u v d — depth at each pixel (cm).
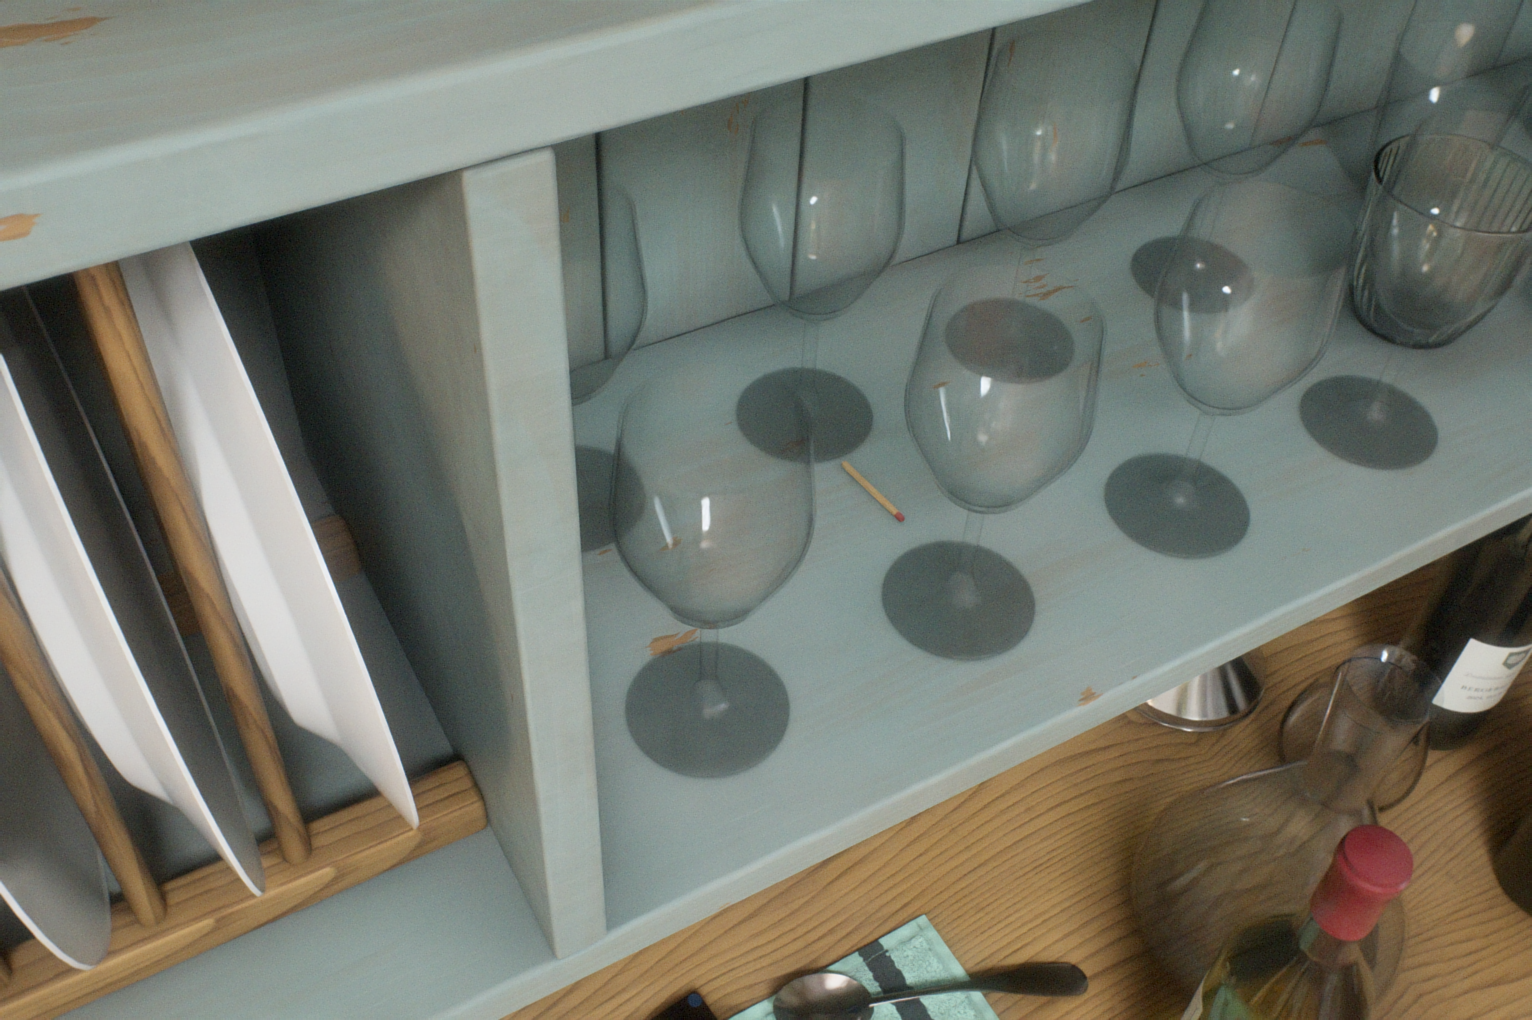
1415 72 93.5
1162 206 85.1
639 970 92.2
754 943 93.8
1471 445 72.3
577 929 51.1
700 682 60.6
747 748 58.5
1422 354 76.9
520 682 40.8
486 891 53.8
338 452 58.3
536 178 29.7
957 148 77.1
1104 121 81.6
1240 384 74.7
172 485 38.6
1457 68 95.6
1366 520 68.5
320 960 51.7
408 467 45.2
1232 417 73.0
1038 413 72.6
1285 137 90.8
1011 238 82.4
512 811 49.6
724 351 74.9
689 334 75.7
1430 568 118.2
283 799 49.3
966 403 72.9
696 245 72.4
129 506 65.6
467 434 36.2
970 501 68.3
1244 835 100.6
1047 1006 91.7
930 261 80.7
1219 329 77.6
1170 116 84.2
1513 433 73.0
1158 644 62.9
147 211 26.0
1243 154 89.2
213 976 51.2
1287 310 79.0
